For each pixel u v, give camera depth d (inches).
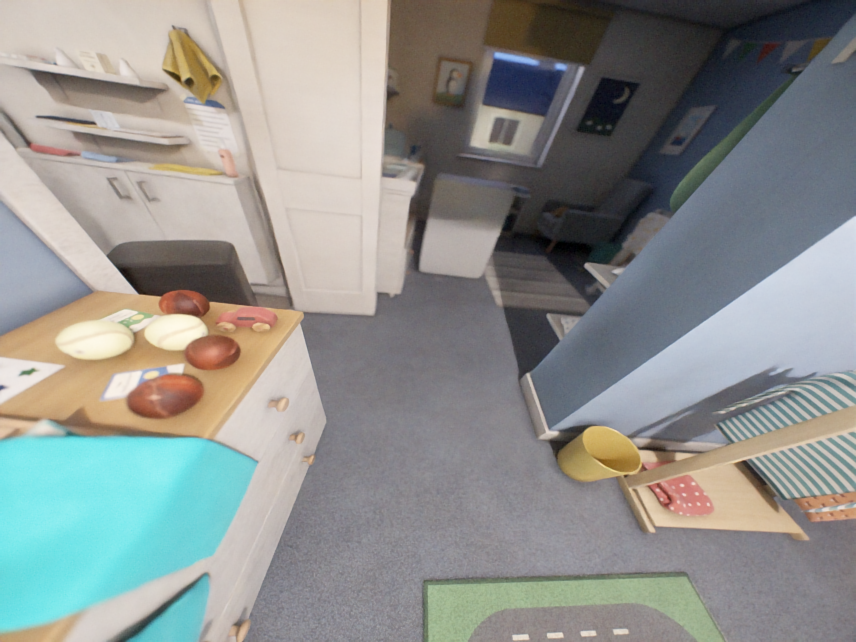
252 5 30.19
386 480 38.29
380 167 43.20
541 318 79.24
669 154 105.50
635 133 113.91
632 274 33.33
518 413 50.62
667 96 104.74
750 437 30.40
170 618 12.87
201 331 17.82
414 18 91.45
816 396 26.27
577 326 42.19
